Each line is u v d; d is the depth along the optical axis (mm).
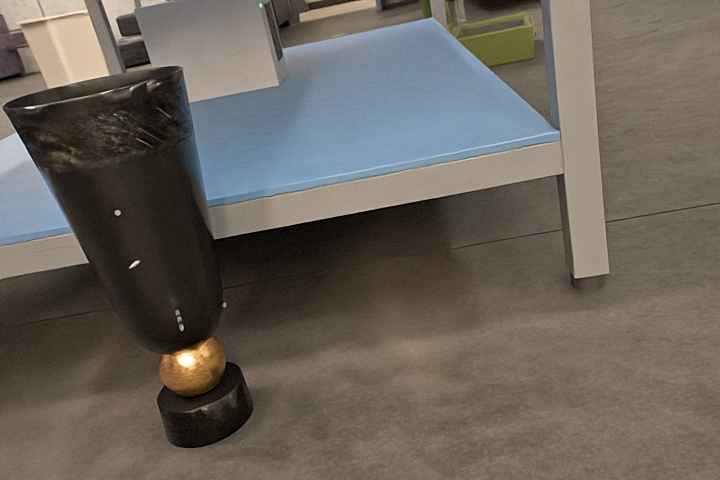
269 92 1733
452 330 960
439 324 982
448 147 946
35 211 1059
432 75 1494
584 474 674
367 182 934
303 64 2124
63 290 1406
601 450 699
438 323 986
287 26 7303
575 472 678
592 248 970
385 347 953
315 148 1093
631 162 1443
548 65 910
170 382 822
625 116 1759
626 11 3373
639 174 1371
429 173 930
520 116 1021
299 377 927
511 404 789
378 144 1038
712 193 1220
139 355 1080
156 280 743
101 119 663
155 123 692
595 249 970
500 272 1096
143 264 732
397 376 883
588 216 952
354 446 774
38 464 871
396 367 902
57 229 958
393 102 1310
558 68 881
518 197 1385
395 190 938
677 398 750
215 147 1247
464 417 783
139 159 690
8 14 7585
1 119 4283
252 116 1466
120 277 741
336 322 1048
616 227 1167
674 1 3328
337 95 1502
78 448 884
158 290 748
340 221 1462
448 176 931
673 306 914
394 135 1070
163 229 726
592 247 969
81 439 901
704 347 822
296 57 2337
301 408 861
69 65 4056
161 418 851
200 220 763
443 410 802
